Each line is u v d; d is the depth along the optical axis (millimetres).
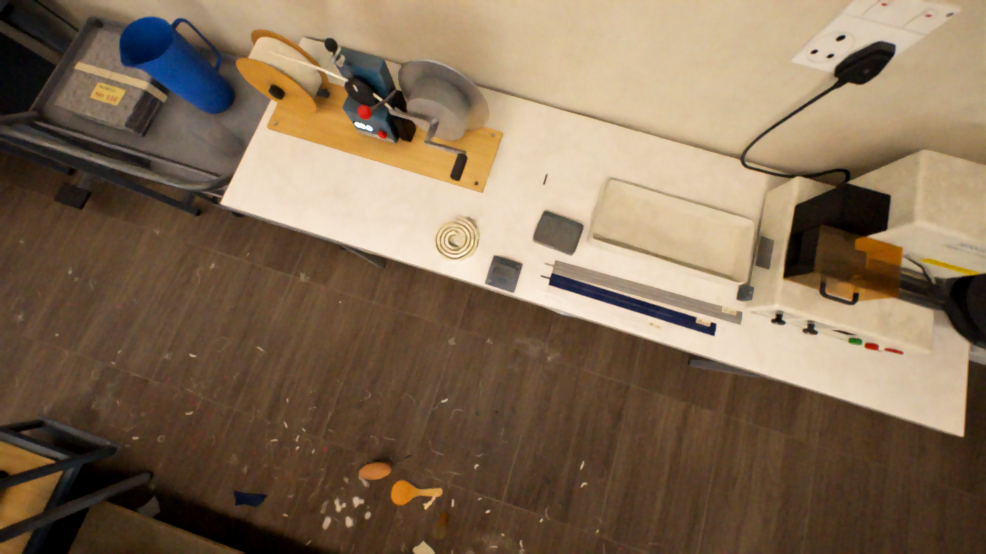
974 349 1487
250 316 1628
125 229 1706
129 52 808
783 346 725
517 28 662
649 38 600
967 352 723
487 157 790
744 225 753
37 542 1322
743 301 742
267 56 638
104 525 1286
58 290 1649
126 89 931
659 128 801
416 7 687
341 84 838
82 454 1409
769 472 1507
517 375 1581
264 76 663
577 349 1603
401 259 758
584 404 1558
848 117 627
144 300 1641
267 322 1623
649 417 1548
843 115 627
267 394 1564
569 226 770
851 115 622
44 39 1060
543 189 789
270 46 642
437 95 604
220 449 1521
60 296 1644
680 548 1453
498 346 1604
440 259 758
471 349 1602
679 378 1579
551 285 747
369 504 1482
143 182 1752
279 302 1641
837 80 570
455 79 600
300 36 880
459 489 1493
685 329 731
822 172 759
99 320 1624
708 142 796
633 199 782
